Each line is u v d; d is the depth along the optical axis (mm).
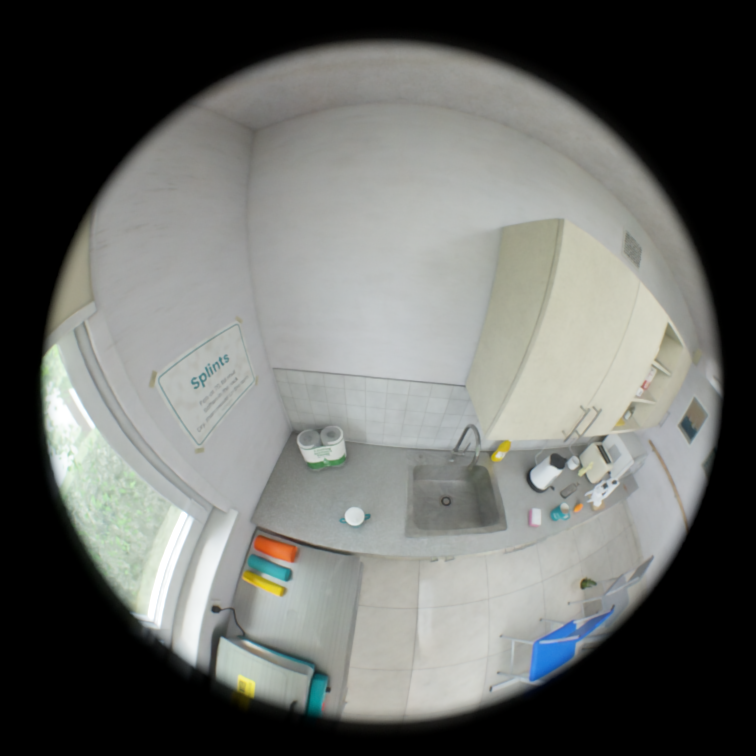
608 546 671
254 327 725
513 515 736
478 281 589
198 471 433
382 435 1080
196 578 255
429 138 303
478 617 662
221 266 459
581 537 952
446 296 638
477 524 857
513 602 689
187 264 321
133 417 216
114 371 159
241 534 584
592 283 256
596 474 730
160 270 237
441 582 983
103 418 134
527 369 417
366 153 359
